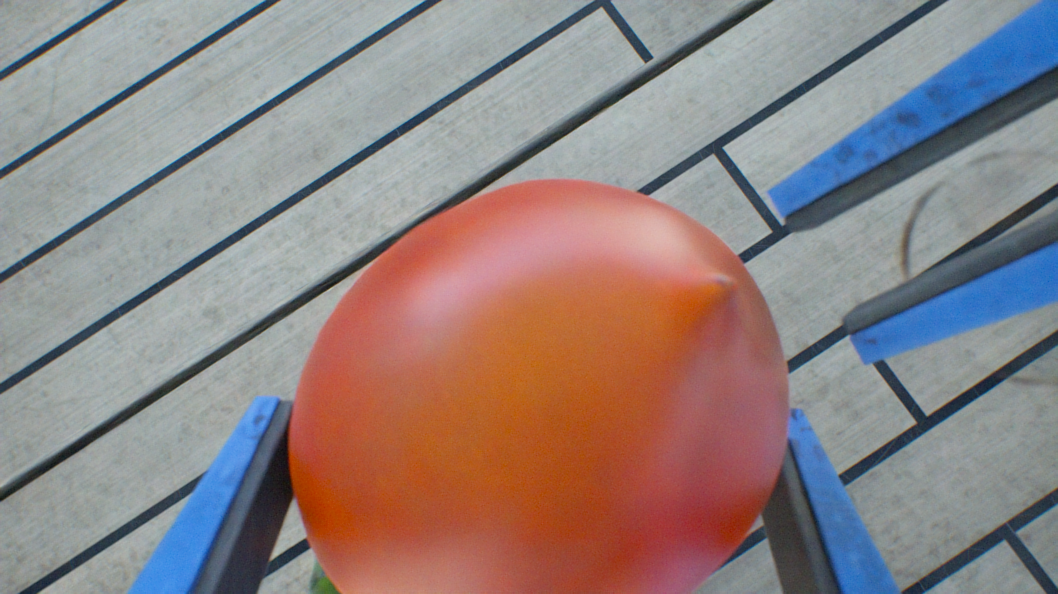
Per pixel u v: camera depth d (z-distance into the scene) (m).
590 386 0.070
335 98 0.407
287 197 0.399
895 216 0.365
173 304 0.394
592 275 0.073
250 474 0.093
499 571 0.074
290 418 0.103
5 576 0.376
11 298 0.404
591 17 0.400
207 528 0.086
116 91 0.422
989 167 0.364
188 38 0.424
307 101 0.408
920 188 0.366
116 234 0.405
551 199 0.081
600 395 0.070
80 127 0.420
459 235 0.081
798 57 0.384
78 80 0.426
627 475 0.071
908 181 0.367
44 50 0.432
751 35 0.389
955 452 0.342
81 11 0.435
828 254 0.364
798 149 0.375
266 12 0.422
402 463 0.076
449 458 0.073
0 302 0.405
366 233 0.390
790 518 0.090
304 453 0.088
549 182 0.087
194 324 0.390
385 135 0.400
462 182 0.390
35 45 0.434
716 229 0.372
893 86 0.377
